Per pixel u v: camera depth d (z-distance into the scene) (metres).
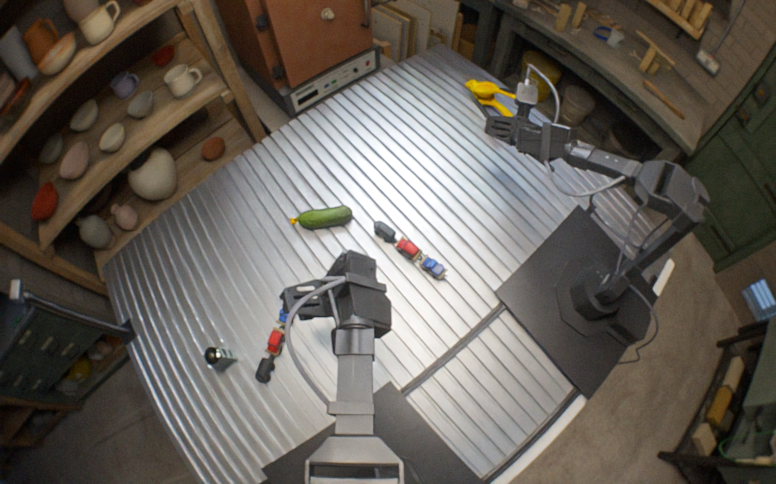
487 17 1.515
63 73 0.525
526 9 1.305
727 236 1.415
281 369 0.712
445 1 1.499
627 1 1.162
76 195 0.783
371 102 1.038
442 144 0.973
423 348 0.727
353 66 1.240
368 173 0.922
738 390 1.074
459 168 0.922
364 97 1.049
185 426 0.641
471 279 0.790
